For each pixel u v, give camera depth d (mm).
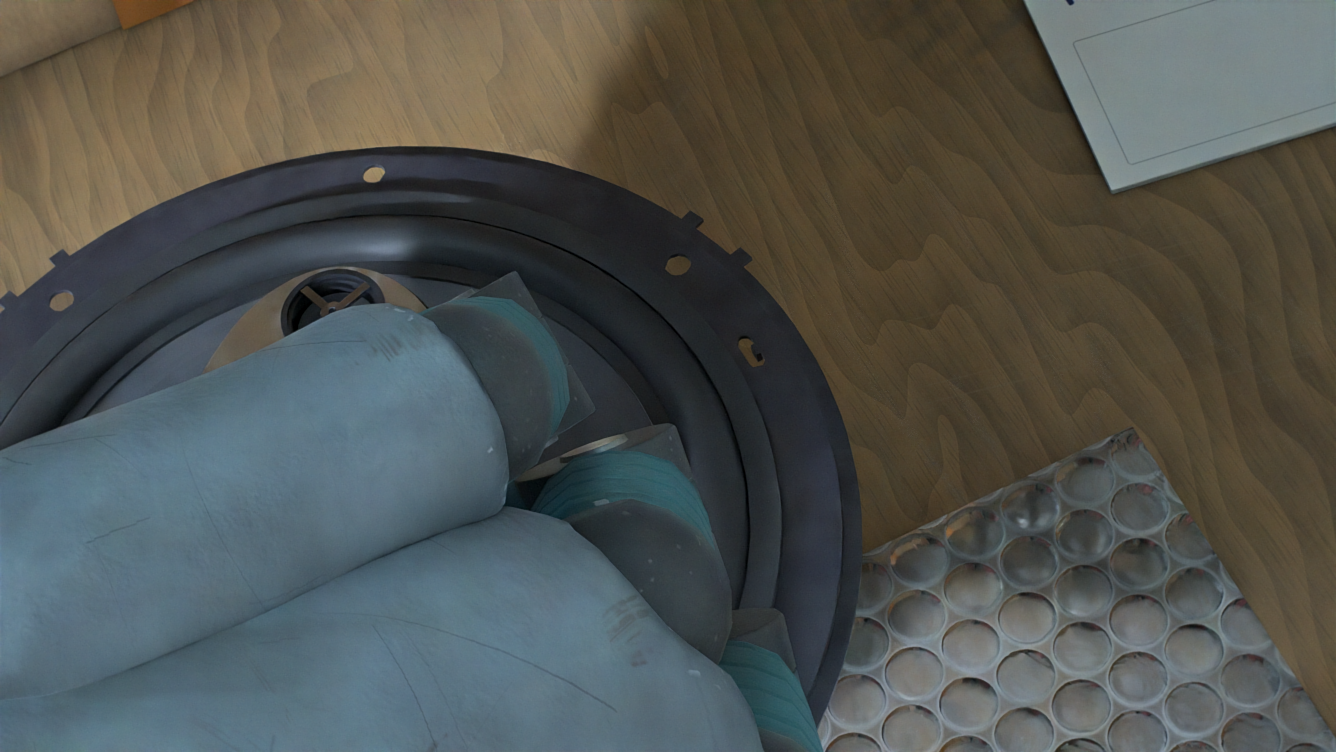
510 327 254
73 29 672
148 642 229
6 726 221
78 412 563
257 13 677
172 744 224
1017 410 608
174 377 567
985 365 614
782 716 272
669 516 256
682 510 268
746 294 560
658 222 570
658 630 248
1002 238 628
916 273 626
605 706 241
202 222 583
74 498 230
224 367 245
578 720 239
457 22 670
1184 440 601
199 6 679
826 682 519
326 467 238
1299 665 575
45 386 562
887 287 625
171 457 234
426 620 237
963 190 635
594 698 241
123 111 667
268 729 227
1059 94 644
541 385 252
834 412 547
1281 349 608
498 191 578
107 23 675
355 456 239
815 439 542
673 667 247
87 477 232
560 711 239
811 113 648
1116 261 622
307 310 550
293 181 585
